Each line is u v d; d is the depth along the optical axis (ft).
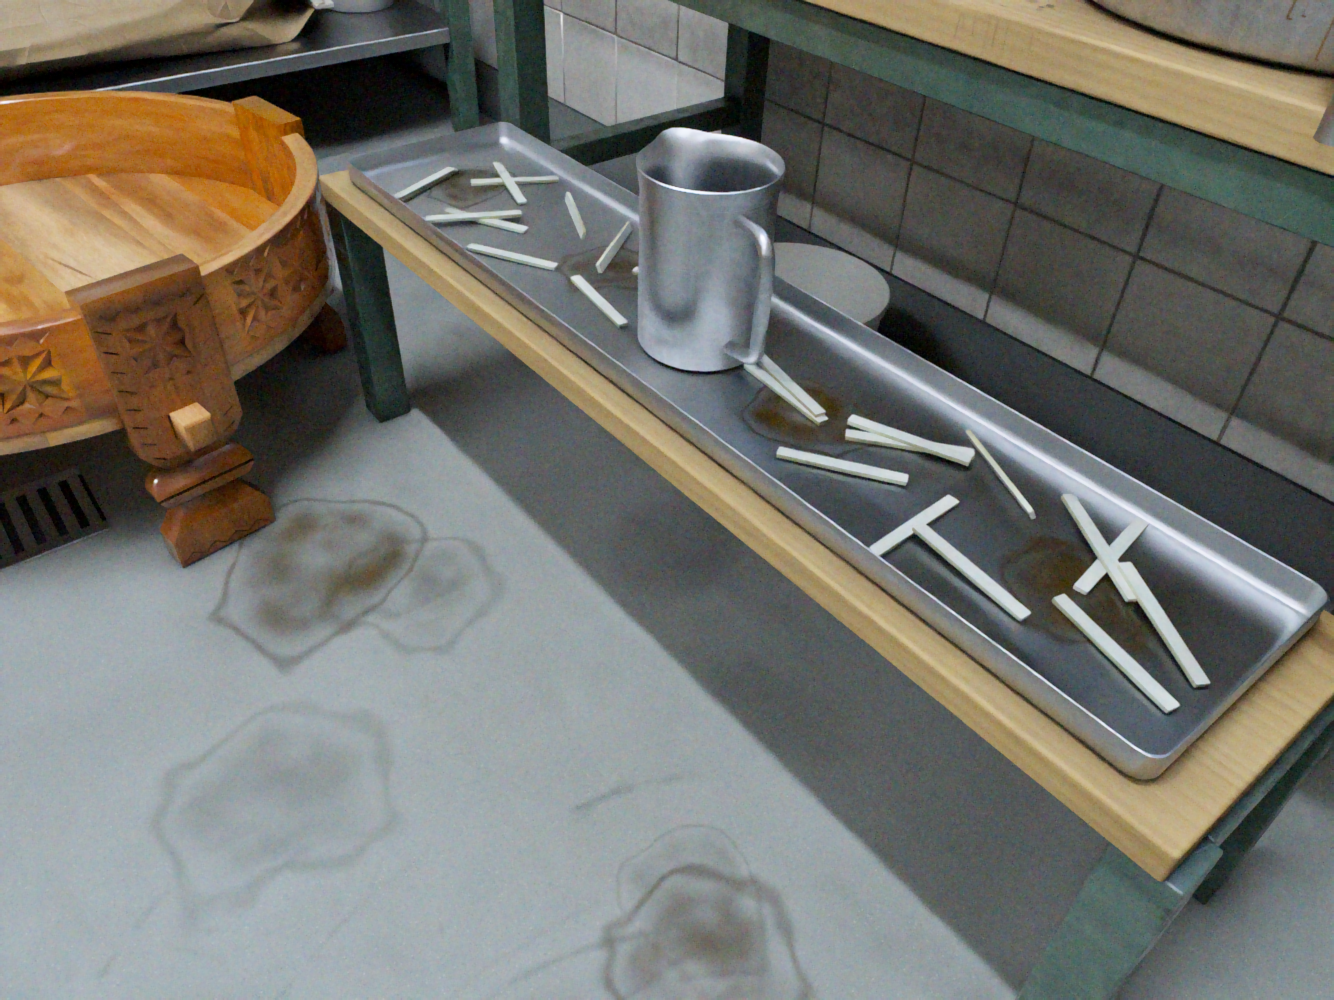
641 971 2.350
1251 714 1.752
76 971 2.313
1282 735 1.719
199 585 3.256
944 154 3.882
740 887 2.520
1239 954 2.428
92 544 3.385
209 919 2.416
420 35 5.697
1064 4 2.075
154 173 4.185
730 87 4.291
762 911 2.474
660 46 4.941
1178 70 1.787
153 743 2.791
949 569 1.992
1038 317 3.836
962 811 2.706
